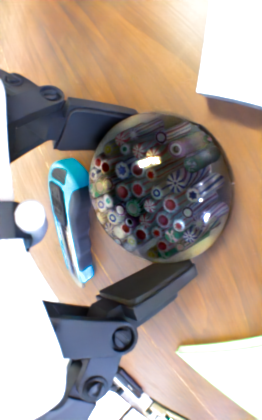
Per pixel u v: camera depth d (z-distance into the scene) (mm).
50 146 175
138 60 75
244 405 112
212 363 119
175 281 63
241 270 85
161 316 160
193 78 64
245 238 78
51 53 116
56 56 113
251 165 64
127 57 78
